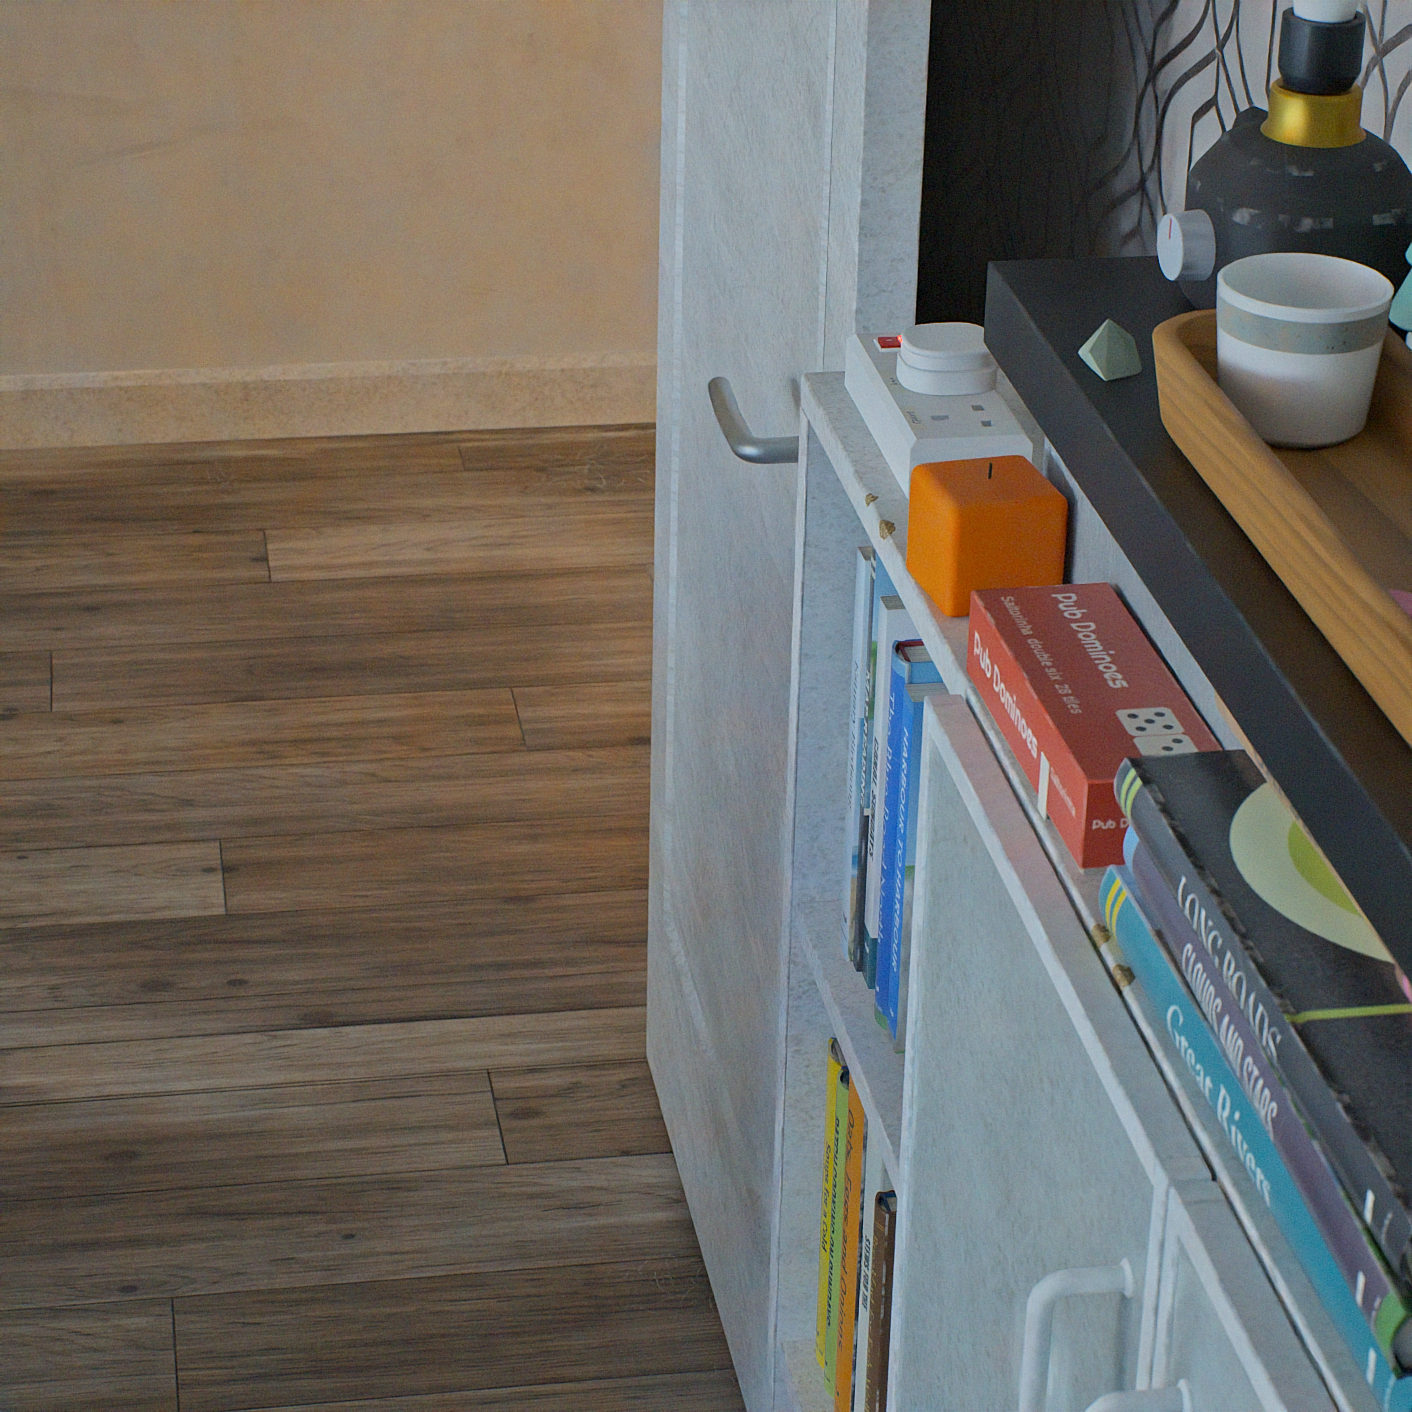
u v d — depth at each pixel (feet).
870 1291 6.749
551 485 15.002
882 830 6.490
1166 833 4.413
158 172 14.864
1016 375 5.467
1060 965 4.633
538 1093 10.766
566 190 15.192
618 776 12.636
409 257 15.206
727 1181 9.464
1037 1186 4.837
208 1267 9.929
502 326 15.412
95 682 13.224
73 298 15.040
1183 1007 4.371
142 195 14.895
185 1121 10.587
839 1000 6.597
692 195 9.187
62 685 13.196
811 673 6.713
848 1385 7.039
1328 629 4.327
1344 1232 3.804
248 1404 9.382
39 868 11.949
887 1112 6.259
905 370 6.148
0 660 13.376
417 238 15.175
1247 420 4.825
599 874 11.993
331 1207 10.204
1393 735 4.144
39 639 13.546
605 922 11.704
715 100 8.764
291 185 14.982
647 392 15.604
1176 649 5.053
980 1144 5.161
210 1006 11.177
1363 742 4.126
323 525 14.574
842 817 6.860
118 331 15.136
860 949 6.670
